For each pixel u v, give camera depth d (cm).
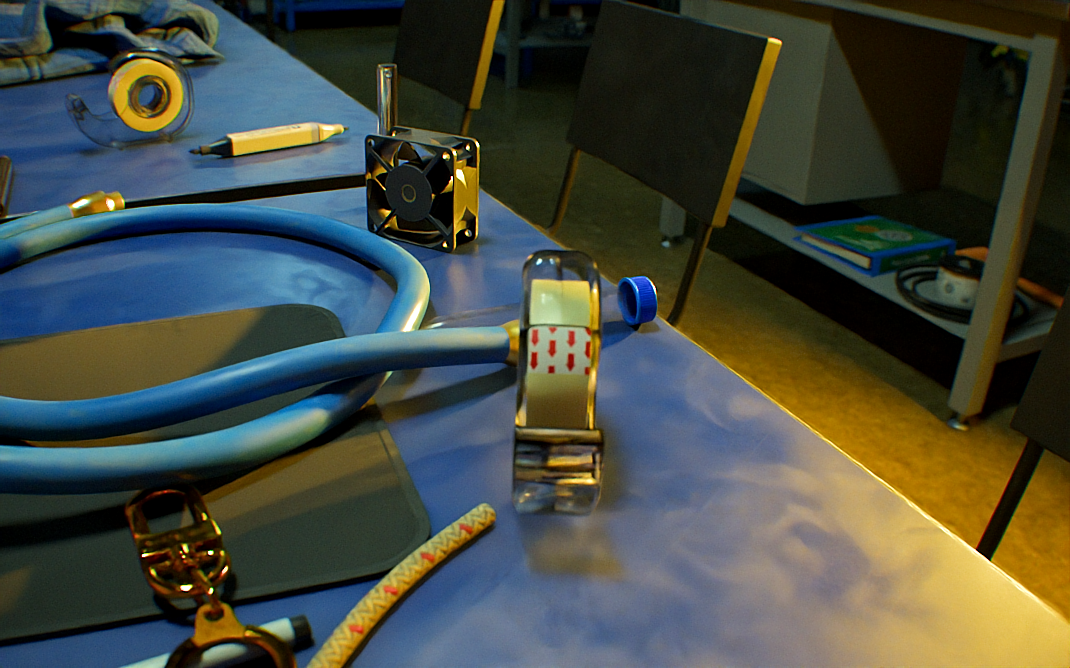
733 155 104.5
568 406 28.7
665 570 27.4
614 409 36.0
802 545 28.7
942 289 188.8
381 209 52.2
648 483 31.5
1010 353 175.1
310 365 32.0
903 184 228.4
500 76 500.3
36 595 24.5
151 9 99.4
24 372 36.0
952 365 205.3
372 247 47.0
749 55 102.5
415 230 52.4
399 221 52.0
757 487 31.5
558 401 28.6
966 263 188.4
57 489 26.2
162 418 30.6
